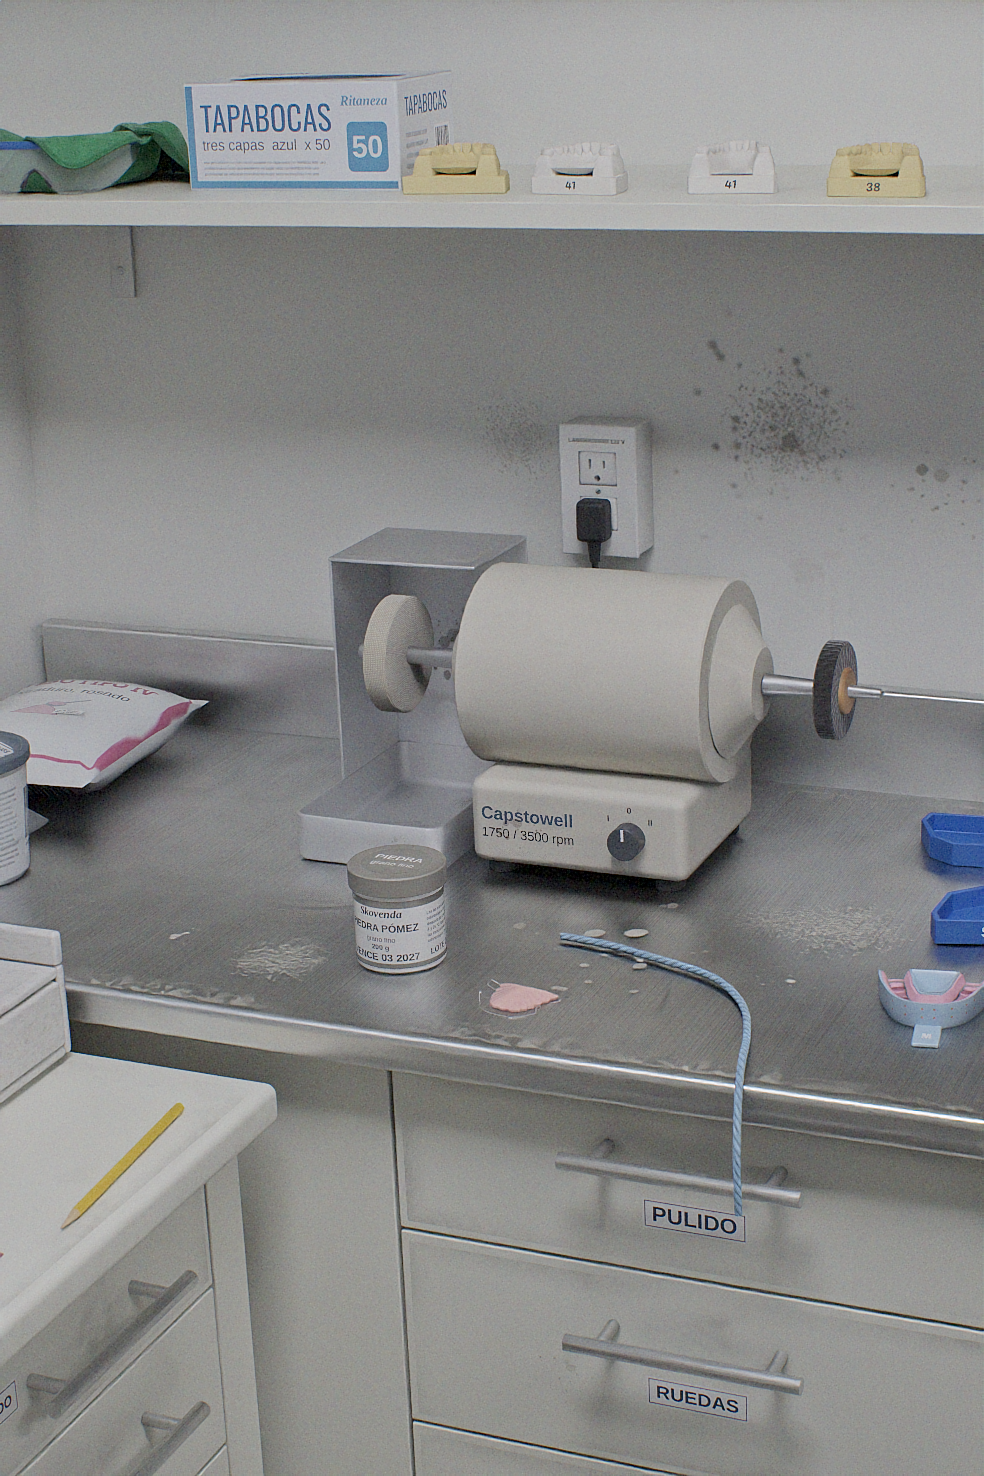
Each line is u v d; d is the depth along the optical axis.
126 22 2.275
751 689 1.943
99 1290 1.659
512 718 1.976
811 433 2.134
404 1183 1.816
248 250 2.294
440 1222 1.814
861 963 1.823
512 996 1.779
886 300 2.075
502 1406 1.841
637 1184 1.738
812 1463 1.749
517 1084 1.711
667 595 1.945
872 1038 1.702
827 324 2.101
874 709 2.147
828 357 2.109
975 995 1.719
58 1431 1.626
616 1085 1.680
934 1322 1.680
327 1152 1.835
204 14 2.242
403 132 1.990
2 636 2.434
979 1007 1.729
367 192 1.999
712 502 2.188
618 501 2.175
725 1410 1.764
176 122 2.285
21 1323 1.511
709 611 1.921
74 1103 1.772
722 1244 1.725
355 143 2.000
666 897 1.959
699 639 1.910
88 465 2.431
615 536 2.186
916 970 1.762
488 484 2.268
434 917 1.837
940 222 1.767
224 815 2.180
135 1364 1.710
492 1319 1.821
